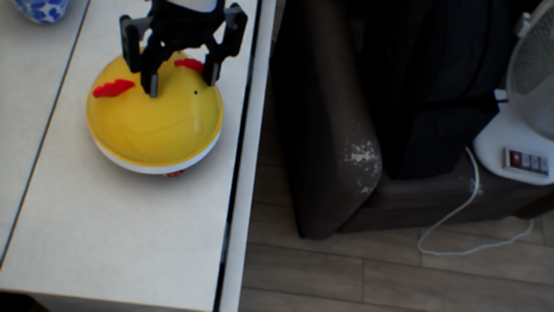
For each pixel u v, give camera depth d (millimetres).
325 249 1504
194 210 715
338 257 1501
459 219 1436
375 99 1169
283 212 1529
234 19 589
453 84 893
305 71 1193
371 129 1029
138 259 674
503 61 871
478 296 1528
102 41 803
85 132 735
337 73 1060
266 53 892
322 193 1147
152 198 711
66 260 658
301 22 1202
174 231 697
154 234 691
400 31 988
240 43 611
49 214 678
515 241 1628
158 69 579
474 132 1092
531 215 1455
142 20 535
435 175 1152
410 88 976
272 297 1419
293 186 1409
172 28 547
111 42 805
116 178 715
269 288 1428
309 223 1284
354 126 1013
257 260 1454
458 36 826
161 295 660
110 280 657
